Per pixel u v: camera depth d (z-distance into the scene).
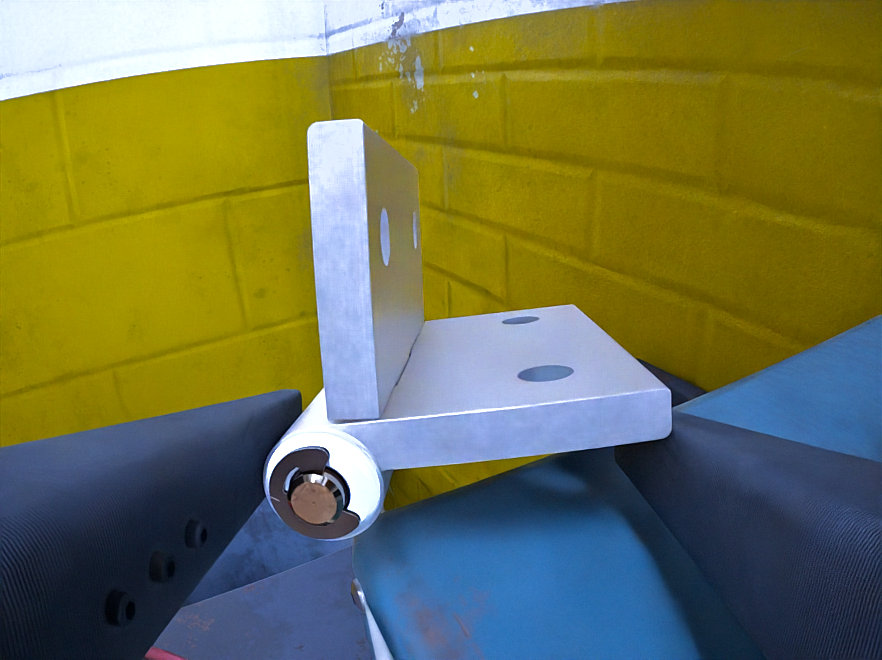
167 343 0.917
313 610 0.303
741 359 0.378
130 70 0.739
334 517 0.074
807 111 0.288
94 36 0.690
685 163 0.380
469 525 0.098
